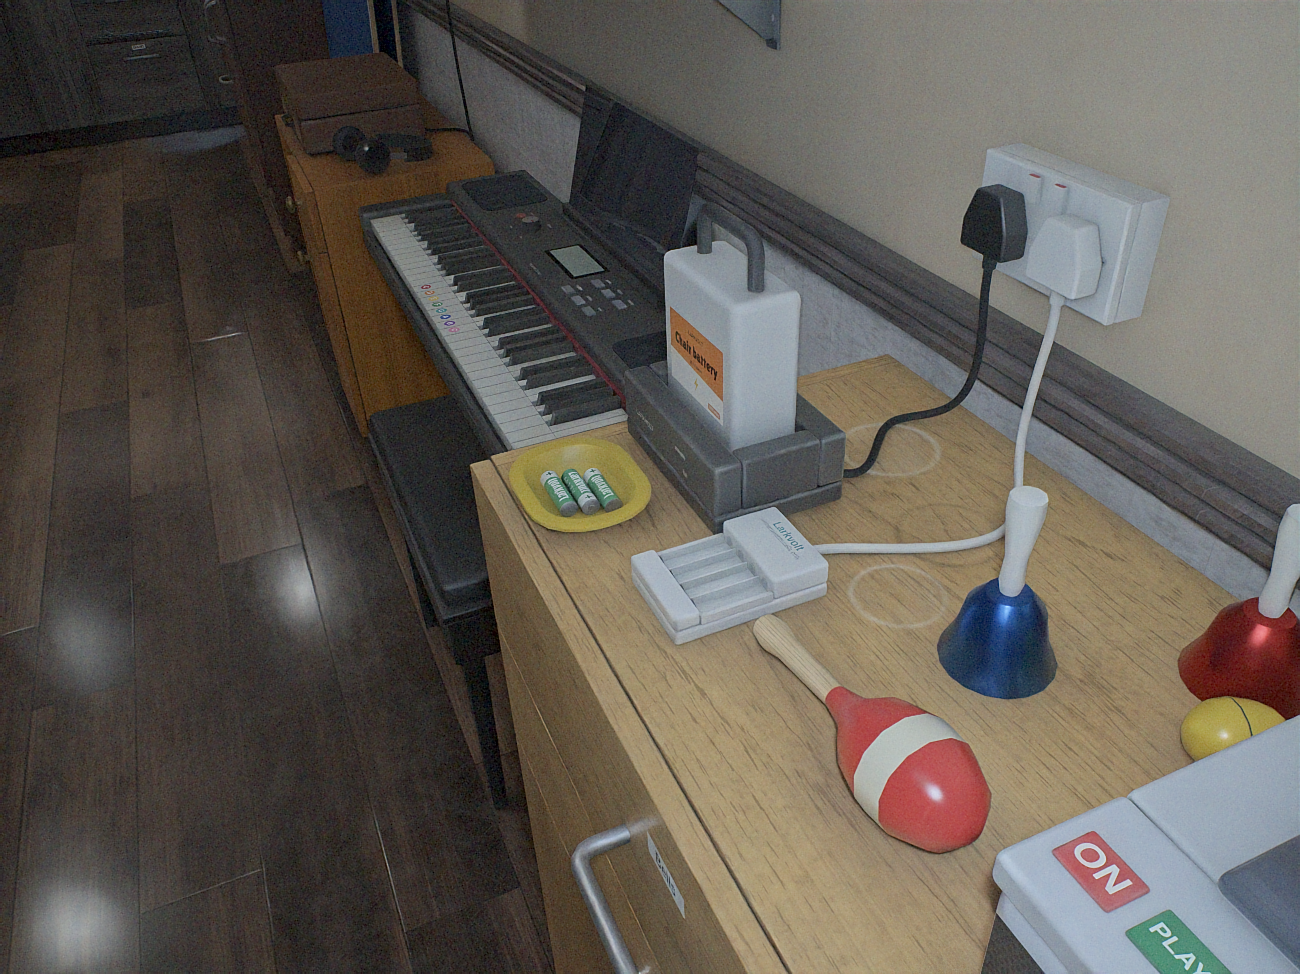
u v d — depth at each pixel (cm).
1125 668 63.2
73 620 209.6
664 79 135.2
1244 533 66.9
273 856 160.6
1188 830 40.4
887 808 50.5
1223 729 54.2
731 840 54.0
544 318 138.6
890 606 68.7
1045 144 76.6
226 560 224.2
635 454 85.7
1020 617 60.0
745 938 49.6
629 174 145.0
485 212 169.0
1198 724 55.1
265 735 181.6
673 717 61.3
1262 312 63.7
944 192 88.8
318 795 170.1
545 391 121.1
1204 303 67.4
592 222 157.7
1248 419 66.7
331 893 154.8
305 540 229.2
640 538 76.1
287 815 167.0
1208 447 68.1
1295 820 40.6
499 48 194.4
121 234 400.2
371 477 249.4
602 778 68.2
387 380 232.5
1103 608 67.7
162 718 186.0
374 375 230.6
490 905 152.0
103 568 223.6
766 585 68.0
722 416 74.6
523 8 181.4
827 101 101.6
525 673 87.5
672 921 59.9
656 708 62.0
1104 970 35.9
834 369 96.6
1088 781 56.3
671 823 55.2
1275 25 58.3
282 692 190.2
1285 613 58.7
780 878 52.0
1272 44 58.7
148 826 166.3
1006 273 79.3
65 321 333.5
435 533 147.1
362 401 233.6
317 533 231.2
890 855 52.9
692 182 128.8
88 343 319.0
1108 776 56.5
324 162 220.9
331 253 212.8
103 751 180.0
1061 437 83.3
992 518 76.4
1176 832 40.4
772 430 75.1
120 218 416.0
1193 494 70.4
